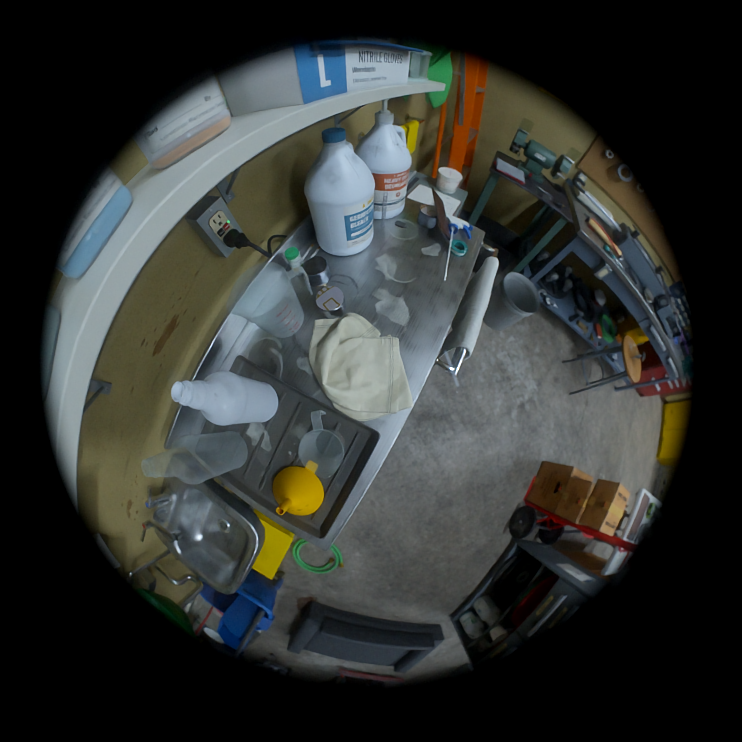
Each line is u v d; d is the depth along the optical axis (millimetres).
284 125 93
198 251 294
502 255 1193
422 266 508
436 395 1307
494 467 1193
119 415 235
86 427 154
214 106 58
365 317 475
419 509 1143
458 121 544
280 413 425
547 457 1188
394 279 498
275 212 415
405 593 971
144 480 318
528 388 1310
